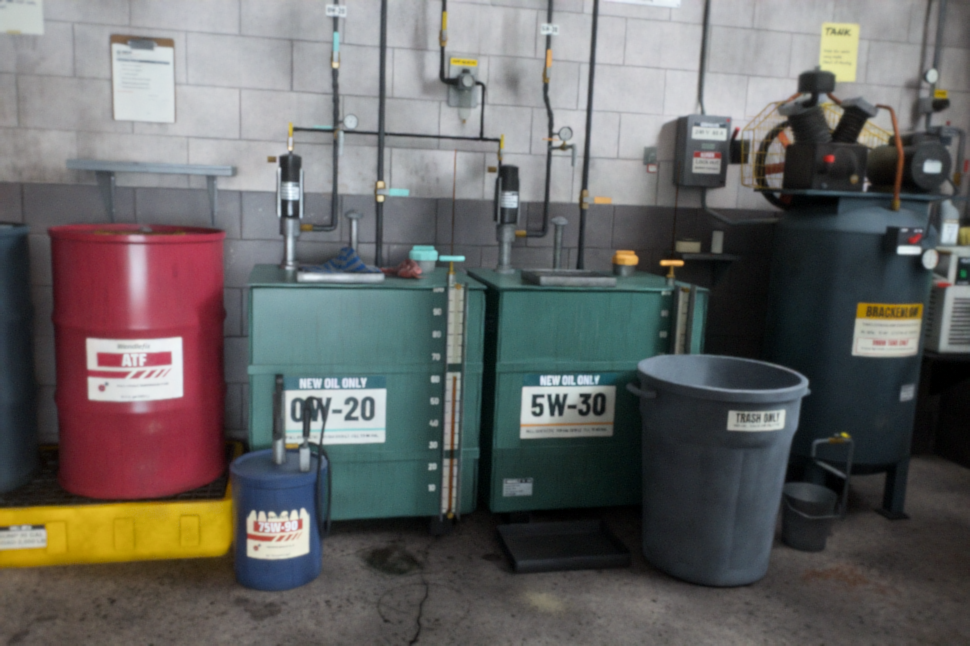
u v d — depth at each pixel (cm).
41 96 316.4
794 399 270.2
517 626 248.7
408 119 347.8
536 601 264.0
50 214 324.1
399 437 298.9
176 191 332.6
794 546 310.9
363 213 350.3
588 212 372.2
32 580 264.1
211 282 289.1
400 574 278.0
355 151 345.3
